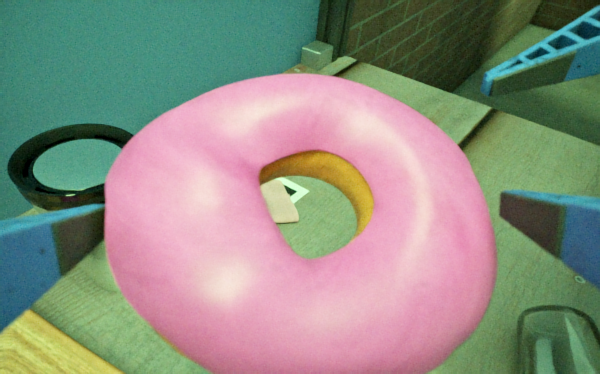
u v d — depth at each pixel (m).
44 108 0.436
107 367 0.346
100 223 0.108
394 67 1.299
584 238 0.084
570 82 2.287
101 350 0.383
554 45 0.150
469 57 2.009
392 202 0.115
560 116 2.051
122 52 0.470
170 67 0.536
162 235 0.096
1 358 0.361
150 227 0.097
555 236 0.092
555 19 2.699
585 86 2.266
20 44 0.385
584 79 2.318
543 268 0.479
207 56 0.576
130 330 0.398
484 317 0.431
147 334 0.396
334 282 0.098
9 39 0.376
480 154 0.615
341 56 0.787
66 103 0.452
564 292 0.458
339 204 0.528
